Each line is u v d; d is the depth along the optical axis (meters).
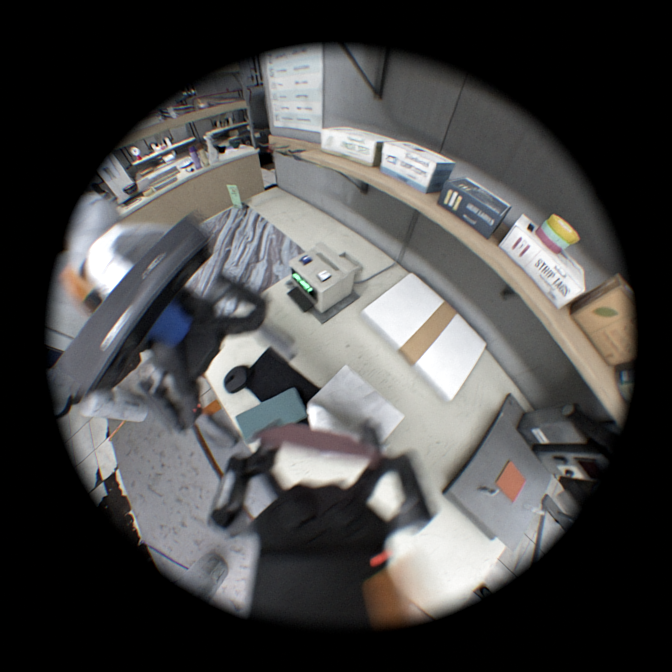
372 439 0.151
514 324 0.460
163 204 1.231
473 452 0.457
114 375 0.075
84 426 1.004
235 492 0.097
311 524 0.083
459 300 0.601
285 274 0.675
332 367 0.555
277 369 0.540
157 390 0.127
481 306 0.537
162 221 1.341
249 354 0.555
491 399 0.531
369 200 0.616
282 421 0.447
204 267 0.686
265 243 0.742
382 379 0.548
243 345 0.564
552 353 0.380
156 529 0.306
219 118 2.087
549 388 0.428
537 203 0.241
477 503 0.338
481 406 0.521
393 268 0.714
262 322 0.170
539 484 0.342
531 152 0.192
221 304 0.617
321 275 0.522
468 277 0.519
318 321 0.608
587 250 0.207
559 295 0.218
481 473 0.373
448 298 0.637
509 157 0.226
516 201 0.274
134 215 1.082
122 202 1.001
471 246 0.280
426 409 0.517
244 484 0.118
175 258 0.086
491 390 0.543
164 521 0.323
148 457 0.396
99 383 0.062
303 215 0.833
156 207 1.197
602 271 0.200
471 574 0.293
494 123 0.201
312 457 0.455
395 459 0.134
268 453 0.136
